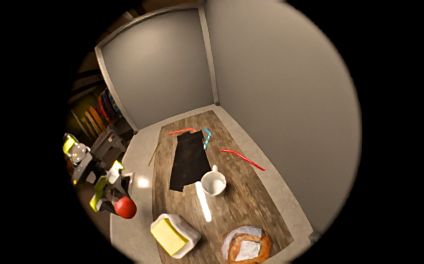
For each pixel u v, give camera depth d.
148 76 0.530
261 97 0.306
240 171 0.361
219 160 0.421
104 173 0.122
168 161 0.452
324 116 0.099
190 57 0.554
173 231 0.131
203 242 0.162
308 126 0.152
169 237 0.115
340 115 0.057
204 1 0.176
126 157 0.511
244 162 0.390
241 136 0.518
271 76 0.216
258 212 0.219
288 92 0.183
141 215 0.222
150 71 0.512
